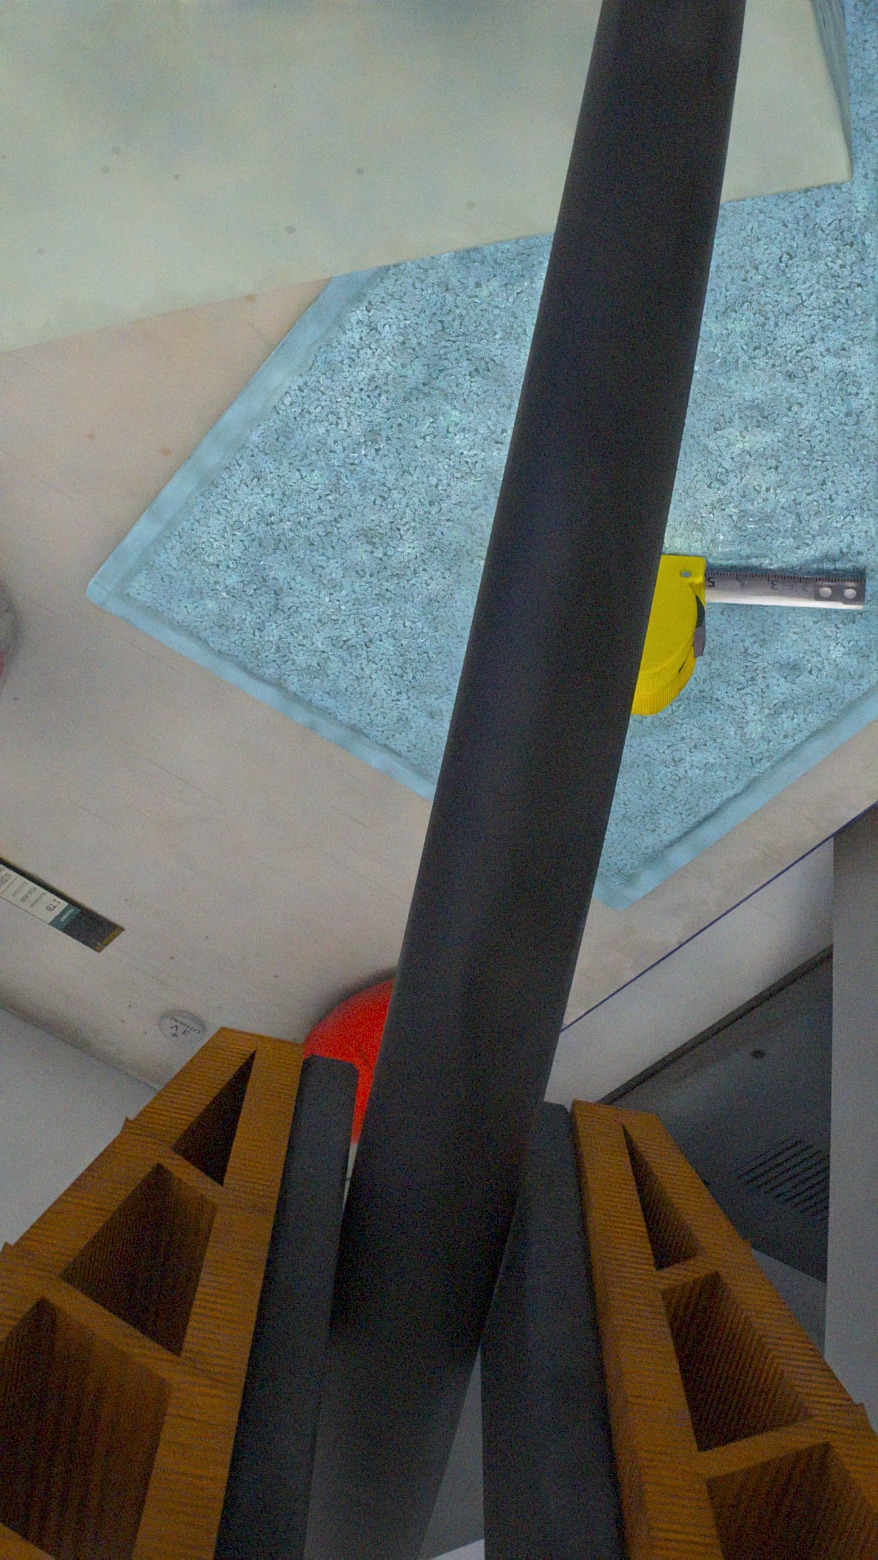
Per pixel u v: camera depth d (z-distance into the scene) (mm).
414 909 58
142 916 786
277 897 766
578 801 57
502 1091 57
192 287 450
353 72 406
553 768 57
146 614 663
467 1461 863
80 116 422
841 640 632
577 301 60
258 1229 53
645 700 584
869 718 654
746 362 562
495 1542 50
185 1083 62
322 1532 62
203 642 669
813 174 406
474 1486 857
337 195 428
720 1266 57
